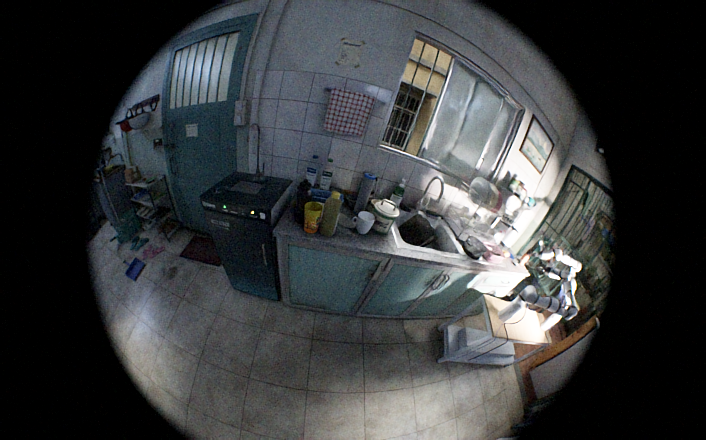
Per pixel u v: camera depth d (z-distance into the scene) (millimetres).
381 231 873
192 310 895
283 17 415
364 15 445
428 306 1219
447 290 1073
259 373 775
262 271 967
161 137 766
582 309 1044
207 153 972
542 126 674
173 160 942
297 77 718
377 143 1009
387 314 1274
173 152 895
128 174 675
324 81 747
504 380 861
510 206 1243
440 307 1253
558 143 712
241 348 863
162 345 552
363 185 880
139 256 904
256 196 741
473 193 1000
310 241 743
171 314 769
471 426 539
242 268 960
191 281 1067
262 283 1056
